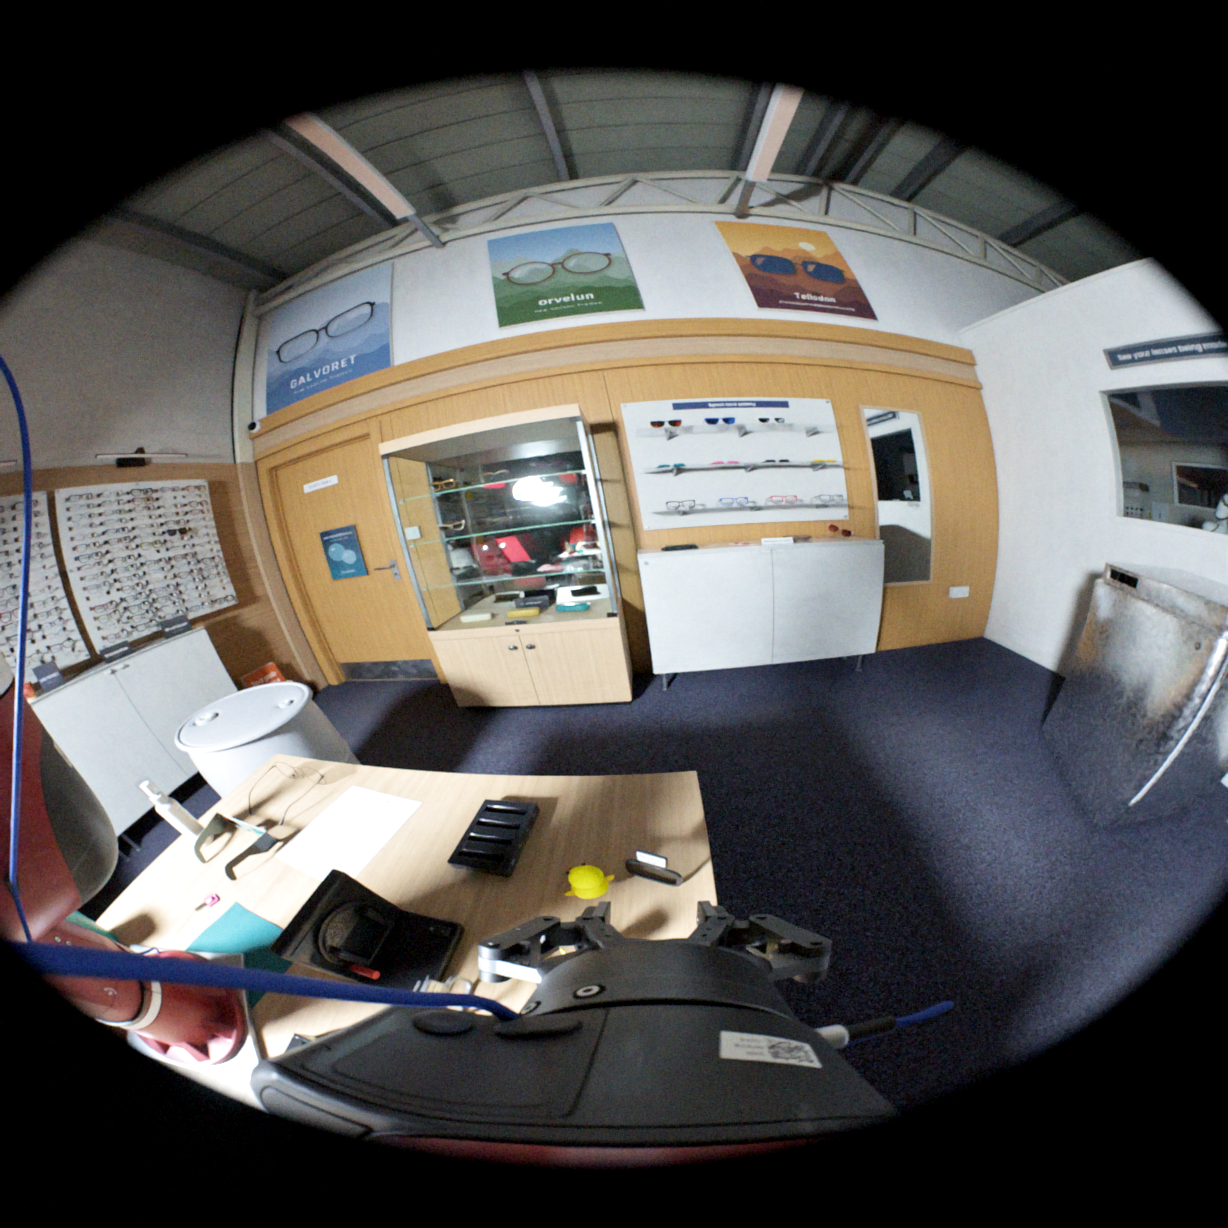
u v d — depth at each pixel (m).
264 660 2.088
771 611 1.816
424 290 1.416
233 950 0.145
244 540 1.971
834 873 0.741
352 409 1.776
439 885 0.327
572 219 1.102
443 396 1.727
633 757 1.512
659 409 1.696
